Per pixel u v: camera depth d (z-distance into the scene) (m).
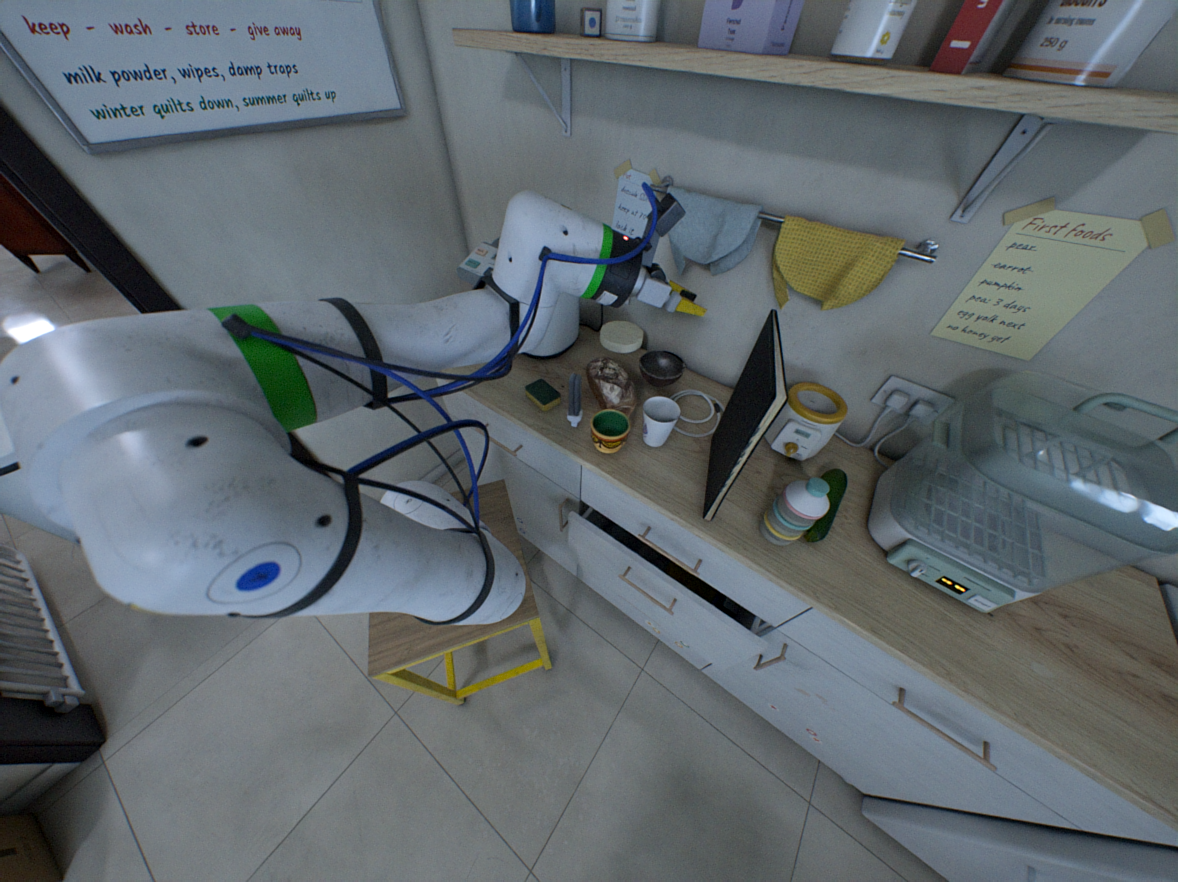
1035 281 0.561
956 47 0.390
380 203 1.010
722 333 0.927
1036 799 0.611
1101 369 0.577
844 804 1.083
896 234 0.624
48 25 0.530
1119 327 0.540
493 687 1.234
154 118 0.643
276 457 0.234
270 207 0.832
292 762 1.088
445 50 0.900
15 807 0.977
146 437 0.204
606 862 0.987
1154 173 0.448
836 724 0.874
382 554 0.292
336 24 0.768
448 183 1.136
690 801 1.073
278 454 0.240
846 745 0.912
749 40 0.493
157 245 0.724
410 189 1.055
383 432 1.391
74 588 1.373
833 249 0.634
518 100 0.869
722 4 0.500
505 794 1.065
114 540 0.170
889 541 0.673
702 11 0.597
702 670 1.207
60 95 0.563
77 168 0.612
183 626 1.309
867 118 0.563
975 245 0.577
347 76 0.822
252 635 1.301
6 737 0.902
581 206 0.942
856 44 0.428
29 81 0.537
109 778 1.045
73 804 1.007
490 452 1.132
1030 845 0.656
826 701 0.833
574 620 1.384
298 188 0.856
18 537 1.489
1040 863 0.648
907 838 0.945
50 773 1.009
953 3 0.459
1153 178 0.451
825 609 0.627
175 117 0.661
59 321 2.467
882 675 0.651
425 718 1.172
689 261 0.864
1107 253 0.505
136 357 0.241
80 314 2.530
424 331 0.431
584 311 1.160
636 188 0.832
